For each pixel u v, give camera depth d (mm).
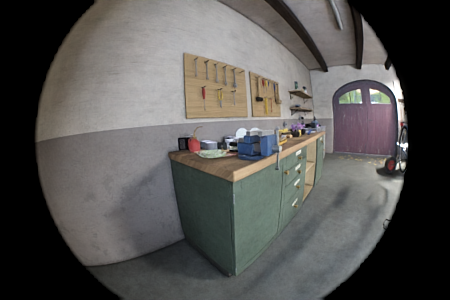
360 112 3123
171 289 628
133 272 705
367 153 3039
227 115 1527
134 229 917
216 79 1359
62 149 574
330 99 3616
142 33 888
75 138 649
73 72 577
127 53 842
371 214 926
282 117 2472
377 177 1636
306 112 3548
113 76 802
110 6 613
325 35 1895
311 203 1592
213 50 1384
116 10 671
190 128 1259
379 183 1428
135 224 928
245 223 709
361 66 2592
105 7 582
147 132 1009
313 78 3902
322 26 1643
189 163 868
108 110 807
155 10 911
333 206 1392
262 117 2018
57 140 542
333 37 1871
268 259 902
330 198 1584
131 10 765
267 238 918
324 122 3871
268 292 582
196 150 1060
